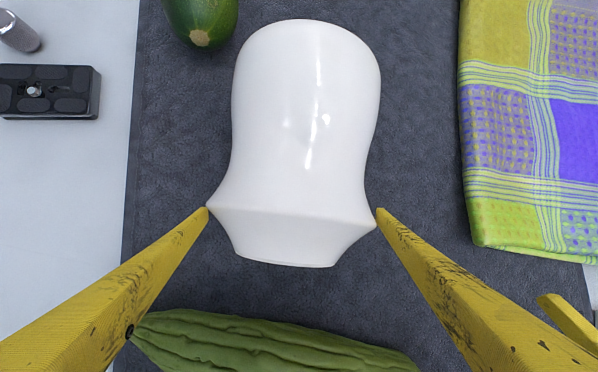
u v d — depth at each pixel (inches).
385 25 8.70
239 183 4.24
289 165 4.11
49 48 7.34
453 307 2.64
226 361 5.07
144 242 6.60
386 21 8.73
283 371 5.11
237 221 4.16
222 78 7.65
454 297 2.63
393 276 7.23
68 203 6.70
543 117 8.27
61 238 6.53
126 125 7.23
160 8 7.80
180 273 6.58
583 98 8.66
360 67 4.51
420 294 7.24
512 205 7.44
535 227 7.38
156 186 6.88
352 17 8.59
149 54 7.50
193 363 5.14
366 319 6.94
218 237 6.84
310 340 5.63
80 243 6.57
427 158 8.01
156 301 6.40
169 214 6.80
